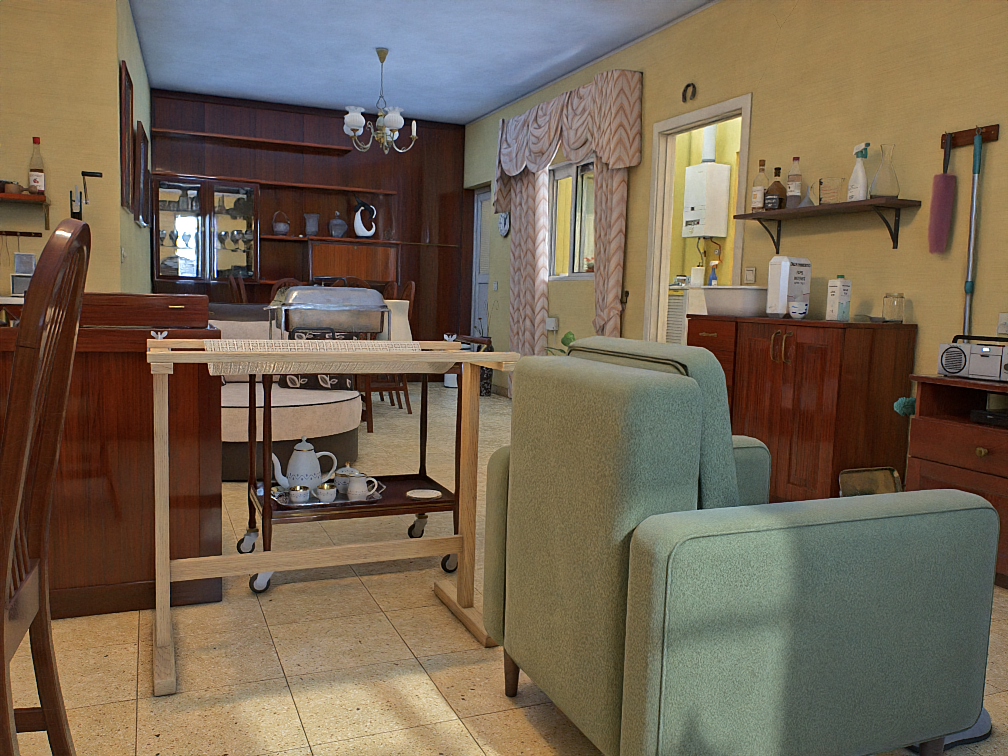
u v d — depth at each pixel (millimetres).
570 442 1556
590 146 5756
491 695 1976
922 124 3585
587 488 1494
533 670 1709
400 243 8220
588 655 1490
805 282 3959
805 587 1367
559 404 1593
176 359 1808
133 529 2400
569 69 6470
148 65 6752
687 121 5115
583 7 5079
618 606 1408
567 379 1569
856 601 1416
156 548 2061
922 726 1518
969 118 3380
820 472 3565
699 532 1300
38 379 1113
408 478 3166
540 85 6990
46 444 1361
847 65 3964
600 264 5873
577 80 6439
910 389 3636
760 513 1381
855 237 3931
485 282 8632
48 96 4338
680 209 7575
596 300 5968
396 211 8527
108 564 2383
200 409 2430
